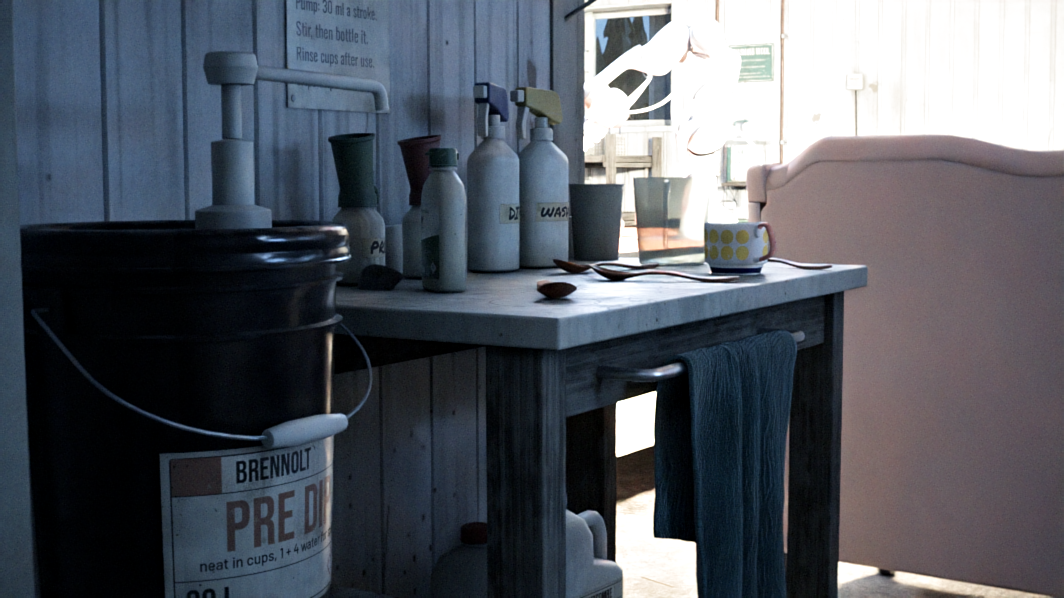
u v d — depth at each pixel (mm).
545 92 2046
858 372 2738
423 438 2023
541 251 2037
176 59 1580
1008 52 6538
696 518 1526
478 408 2143
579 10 2280
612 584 2095
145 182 1550
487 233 1939
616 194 2223
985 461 2624
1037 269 2484
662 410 1526
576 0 2330
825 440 2086
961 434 2640
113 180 1511
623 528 3989
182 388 1120
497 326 1360
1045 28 6438
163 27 1561
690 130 4460
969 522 2670
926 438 2684
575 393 1444
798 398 2104
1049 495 2564
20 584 676
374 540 1935
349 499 1884
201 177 1623
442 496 2071
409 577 2009
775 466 1703
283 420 1172
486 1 2111
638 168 7655
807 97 7097
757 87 7240
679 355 1507
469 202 1955
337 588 1390
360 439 1899
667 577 3495
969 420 2625
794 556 2127
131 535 1132
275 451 1168
